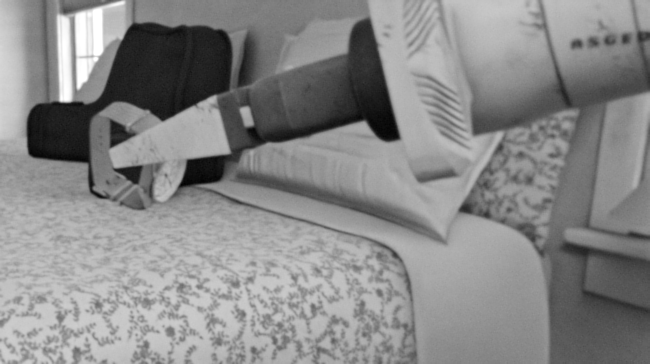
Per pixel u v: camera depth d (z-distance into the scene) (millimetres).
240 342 805
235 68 2021
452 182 1021
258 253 946
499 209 1142
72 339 724
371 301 895
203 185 1487
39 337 715
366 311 887
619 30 232
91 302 762
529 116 270
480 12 256
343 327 866
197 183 1523
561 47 243
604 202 1112
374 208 1132
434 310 921
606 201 1108
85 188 1484
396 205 1064
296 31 1846
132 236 1016
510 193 1129
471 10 259
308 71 293
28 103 4058
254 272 866
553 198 1108
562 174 1192
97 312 752
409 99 241
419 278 921
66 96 3843
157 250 937
